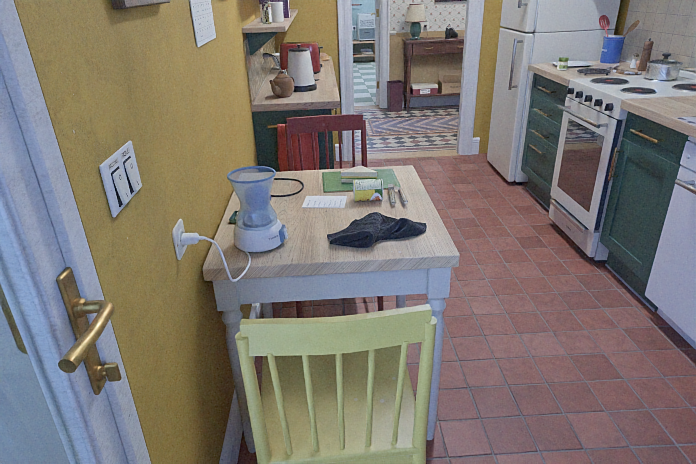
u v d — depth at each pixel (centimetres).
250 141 251.5
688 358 212.1
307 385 105.3
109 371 77.0
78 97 77.9
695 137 194.4
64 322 70.1
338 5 400.8
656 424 182.0
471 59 425.4
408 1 590.7
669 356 213.4
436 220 162.0
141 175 101.9
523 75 352.0
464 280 270.9
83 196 77.6
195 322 135.5
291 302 256.8
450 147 484.1
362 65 971.0
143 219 101.7
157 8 118.4
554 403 191.6
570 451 172.5
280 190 189.8
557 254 292.8
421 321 99.3
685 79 275.2
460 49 587.4
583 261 285.0
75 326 71.6
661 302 223.4
